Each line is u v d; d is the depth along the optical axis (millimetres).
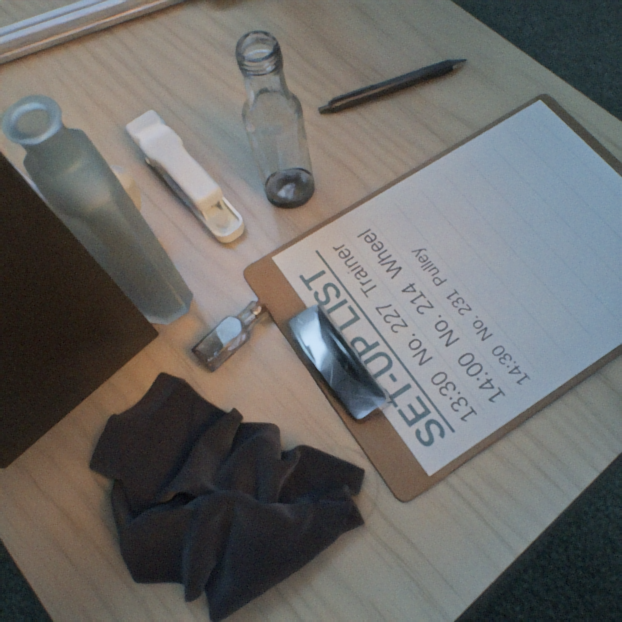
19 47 565
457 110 525
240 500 367
